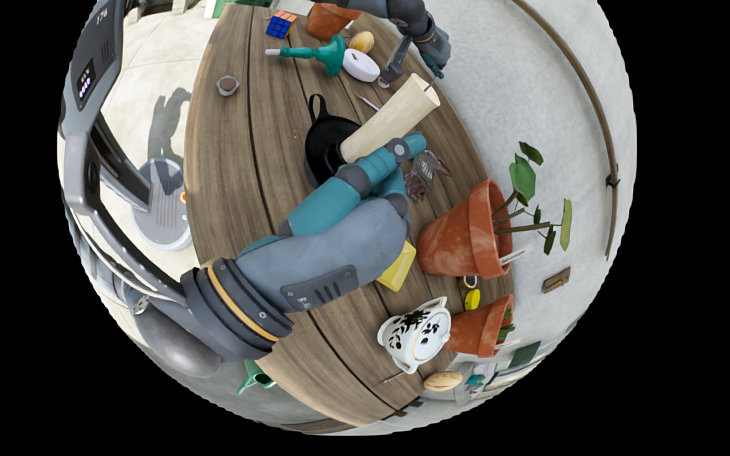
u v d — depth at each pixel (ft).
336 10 1.326
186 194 0.491
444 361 0.426
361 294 0.655
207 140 0.650
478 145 1.275
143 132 2.001
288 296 0.210
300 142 0.934
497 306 0.458
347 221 0.284
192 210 0.480
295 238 0.261
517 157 0.598
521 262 0.773
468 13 1.097
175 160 2.411
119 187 0.596
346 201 0.303
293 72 1.182
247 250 0.245
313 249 0.247
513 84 0.943
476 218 0.628
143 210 1.128
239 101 0.840
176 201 1.676
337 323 0.514
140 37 2.115
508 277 0.787
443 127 1.452
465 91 1.325
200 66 0.772
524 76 0.838
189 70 3.357
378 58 1.953
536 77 0.740
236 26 1.119
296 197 0.775
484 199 0.648
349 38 2.094
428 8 1.423
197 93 0.702
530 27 0.626
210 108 0.721
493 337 0.253
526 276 0.663
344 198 0.305
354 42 1.684
